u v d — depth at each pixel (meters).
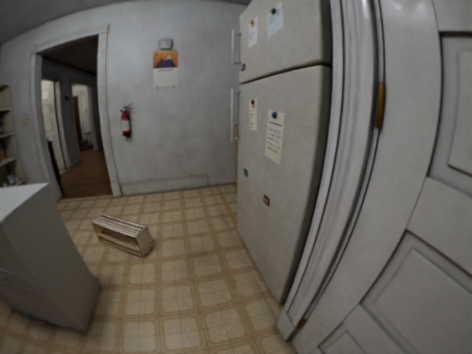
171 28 1.555
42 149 1.470
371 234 0.317
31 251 0.393
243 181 1.207
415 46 0.161
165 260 1.180
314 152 0.533
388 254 0.270
